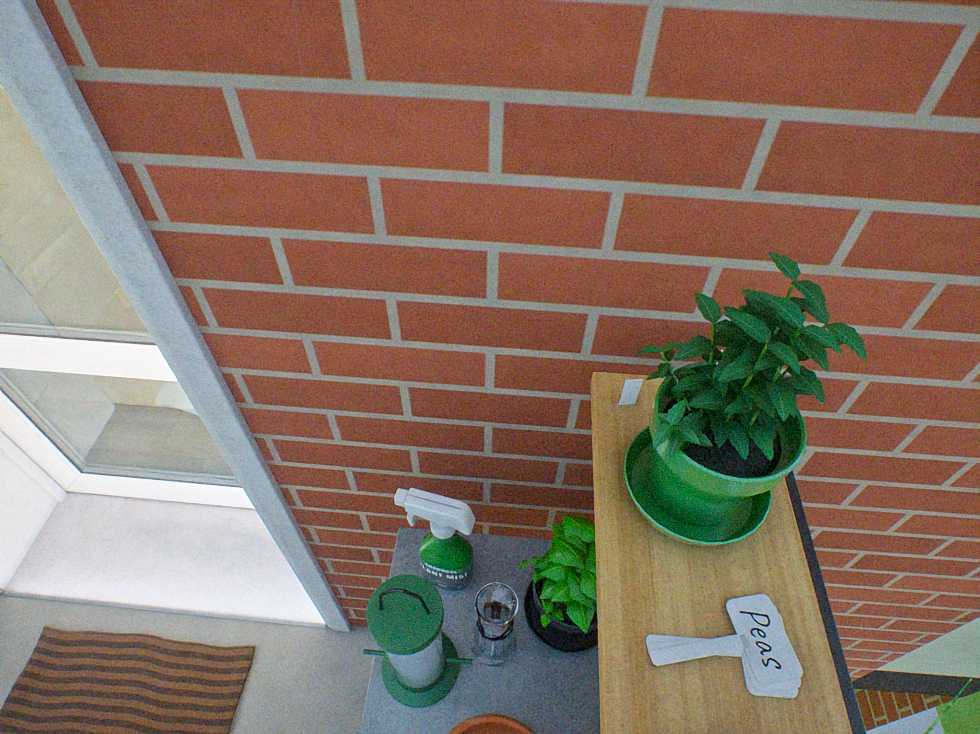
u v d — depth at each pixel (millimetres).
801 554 475
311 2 430
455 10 427
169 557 1685
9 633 1544
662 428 390
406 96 479
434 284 631
